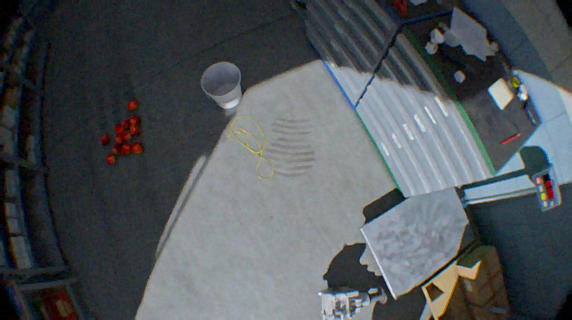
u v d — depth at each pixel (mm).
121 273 1585
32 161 1590
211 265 1628
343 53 1454
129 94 1913
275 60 1973
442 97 865
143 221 1683
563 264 722
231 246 1661
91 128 1845
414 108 1078
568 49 436
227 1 2137
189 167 1777
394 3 930
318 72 1952
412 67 989
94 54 2033
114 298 1531
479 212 1627
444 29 904
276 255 1651
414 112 1136
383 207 1725
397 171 1578
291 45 2009
